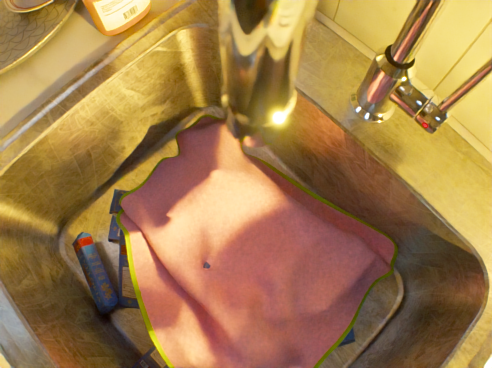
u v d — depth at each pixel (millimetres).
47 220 453
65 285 421
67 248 482
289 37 75
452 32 292
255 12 68
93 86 375
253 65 83
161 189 470
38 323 306
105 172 489
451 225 321
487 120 327
